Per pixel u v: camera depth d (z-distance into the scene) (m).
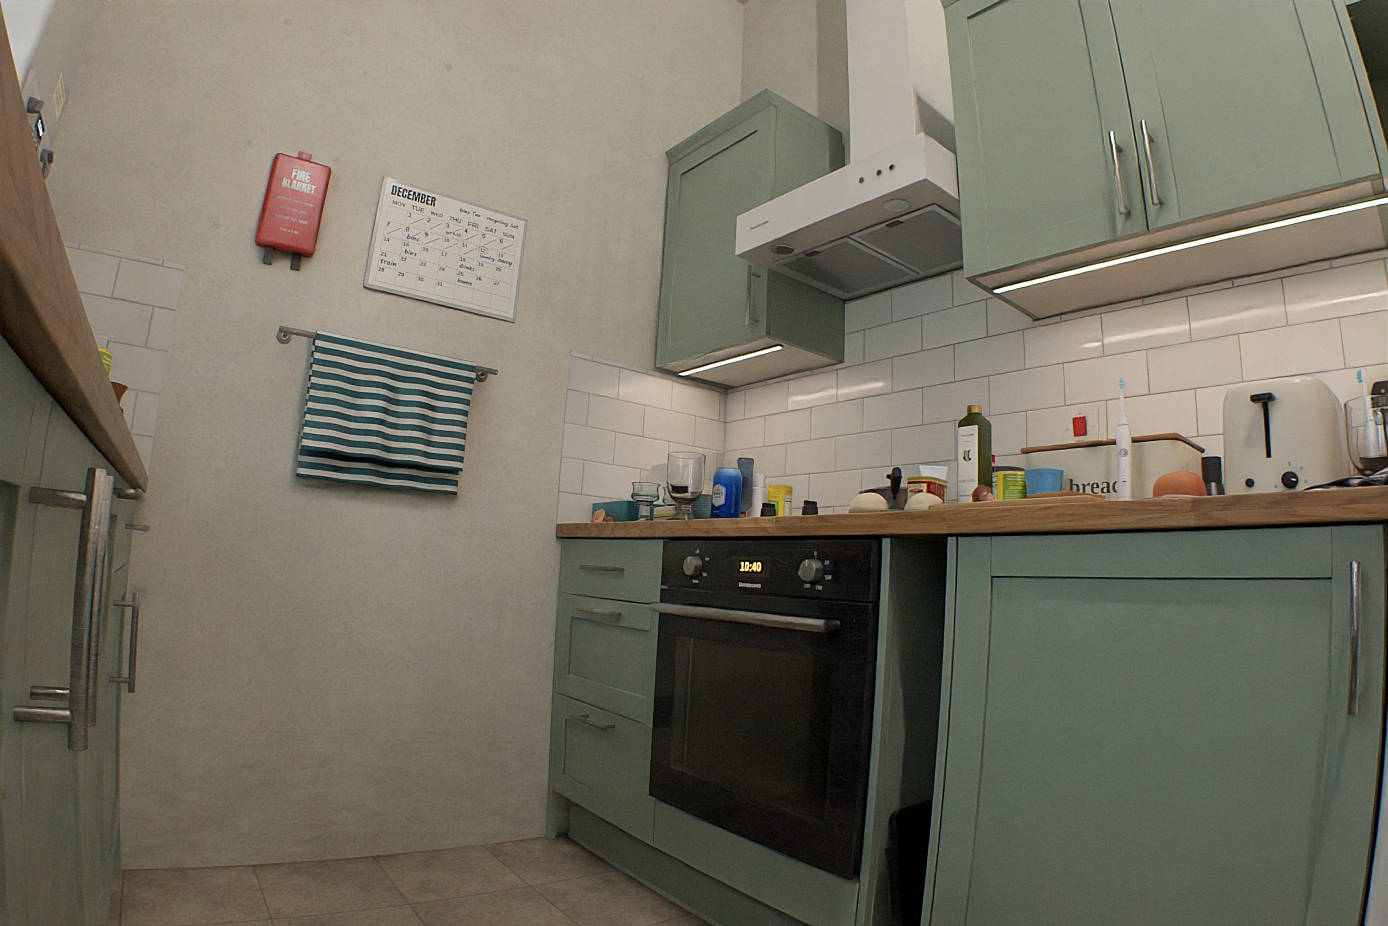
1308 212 1.007
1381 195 0.910
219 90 1.603
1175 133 1.146
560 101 2.233
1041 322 1.661
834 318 2.143
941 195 1.509
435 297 1.945
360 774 1.732
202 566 1.551
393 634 1.824
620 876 1.779
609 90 2.353
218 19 1.595
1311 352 1.173
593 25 2.328
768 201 2.022
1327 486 0.796
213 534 1.572
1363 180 0.892
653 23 2.491
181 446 1.539
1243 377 1.278
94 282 1.419
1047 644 0.999
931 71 1.873
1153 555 0.888
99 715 0.955
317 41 1.761
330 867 1.609
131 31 1.460
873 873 1.174
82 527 0.370
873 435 2.035
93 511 0.373
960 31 1.542
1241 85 1.047
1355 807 0.640
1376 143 0.879
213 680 1.542
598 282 2.281
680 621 1.625
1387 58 0.994
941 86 1.897
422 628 1.872
